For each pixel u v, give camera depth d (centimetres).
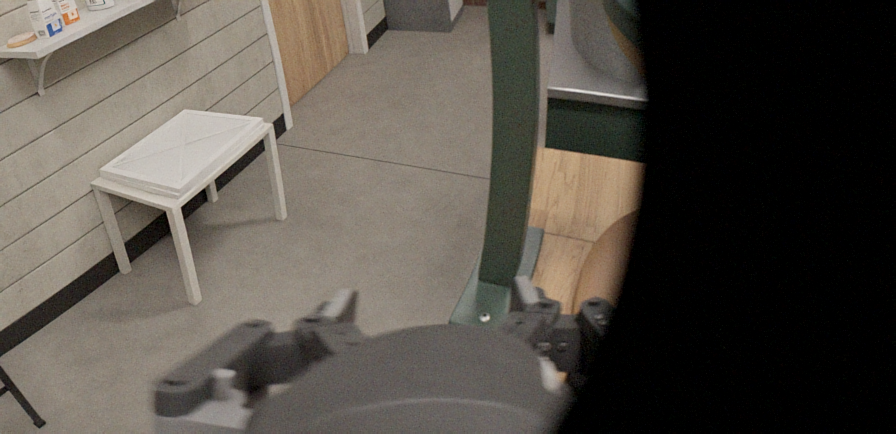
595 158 55.4
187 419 11.7
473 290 51.4
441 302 133.6
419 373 5.2
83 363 180.6
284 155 255.6
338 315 15.3
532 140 41.0
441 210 169.9
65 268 208.7
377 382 5.6
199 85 236.9
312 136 260.6
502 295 47.5
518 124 42.2
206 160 186.2
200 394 12.2
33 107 194.8
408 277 151.1
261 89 261.3
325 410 5.5
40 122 196.8
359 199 200.9
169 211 176.6
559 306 9.2
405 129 229.0
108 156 213.9
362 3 318.2
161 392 12.1
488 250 49.7
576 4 78.9
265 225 213.4
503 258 47.8
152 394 12.4
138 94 218.9
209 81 240.1
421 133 219.7
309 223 202.3
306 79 302.9
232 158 188.6
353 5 314.5
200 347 167.6
